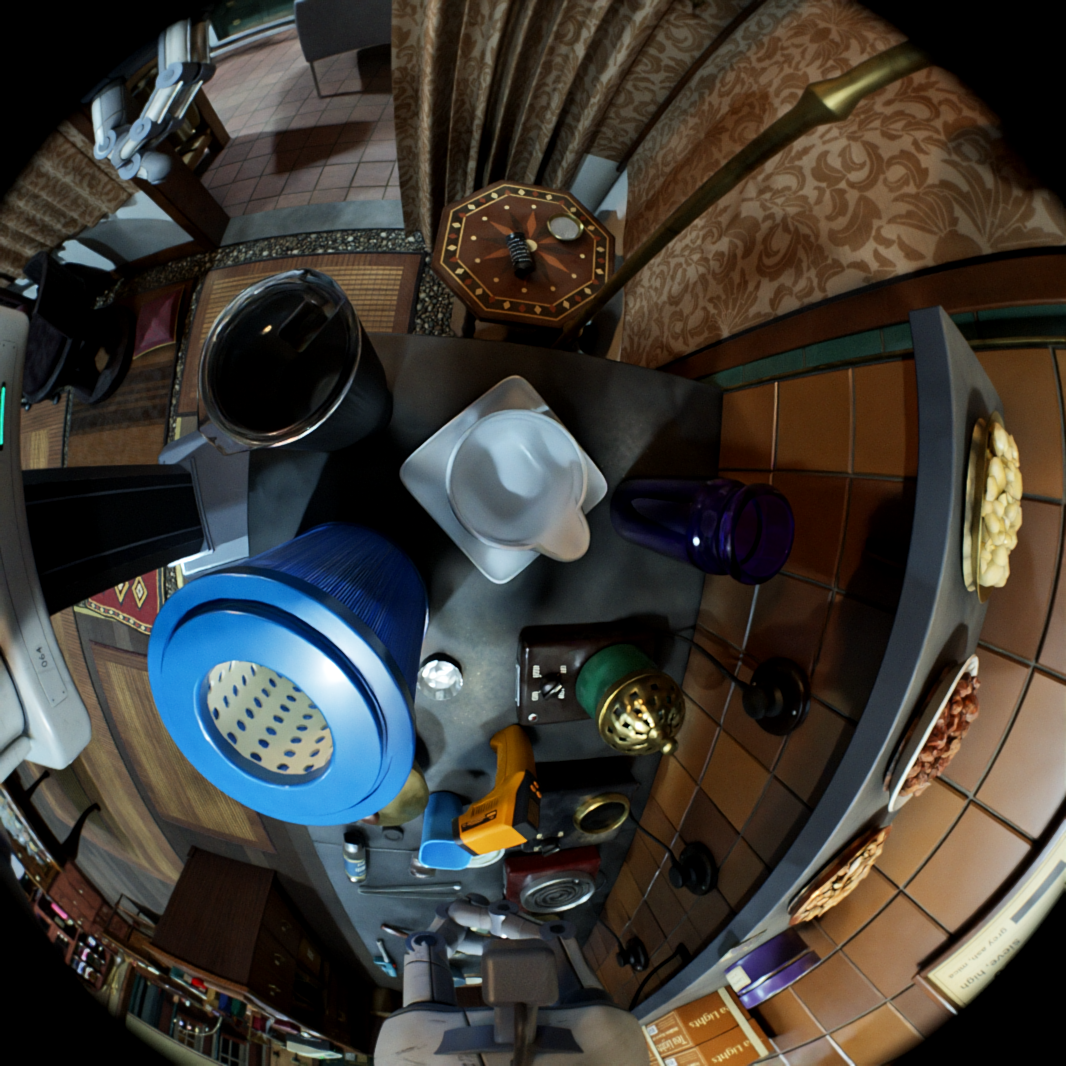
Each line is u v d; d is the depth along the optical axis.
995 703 0.105
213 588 0.152
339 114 0.820
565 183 0.722
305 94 0.716
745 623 0.388
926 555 0.100
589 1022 0.054
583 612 0.446
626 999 0.385
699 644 0.467
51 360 0.442
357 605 0.201
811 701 0.279
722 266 0.425
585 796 0.422
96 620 0.983
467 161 0.634
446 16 0.174
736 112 0.274
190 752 0.153
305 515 0.363
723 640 0.425
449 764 0.447
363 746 0.175
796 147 0.216
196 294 0.907
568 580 0.435
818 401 0.287
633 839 0.546
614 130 0.555
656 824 0.491
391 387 0.360
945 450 0.089
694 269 0.493
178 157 0.384
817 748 0.258
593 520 0.429
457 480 0.366
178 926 0.641
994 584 0.088
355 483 0.369
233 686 0.201
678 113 0.409
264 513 0.352
